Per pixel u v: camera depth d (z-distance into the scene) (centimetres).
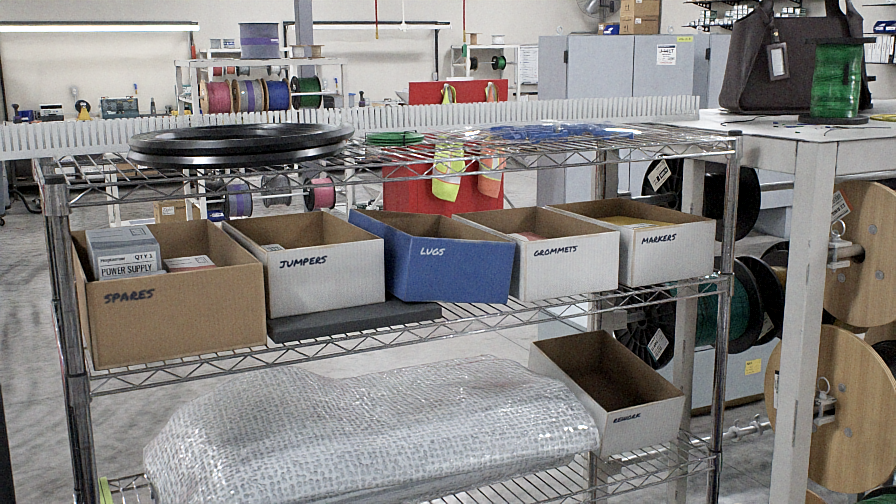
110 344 127.0
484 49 1389.9
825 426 180.5
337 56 1290.3
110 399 464.5
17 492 368.3
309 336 139.5
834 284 179.8
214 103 638.3
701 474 376.7
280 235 171.6
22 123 1078.5
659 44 711.3
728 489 363.8
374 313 145.2
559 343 204.7
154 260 142.0
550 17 1429.1
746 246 792.0
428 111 181.6
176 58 1194.9
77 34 1137.1
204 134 154.9
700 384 420.3
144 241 143.3
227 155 129.7
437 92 661.7
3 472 150.4
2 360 524.5
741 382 431.9
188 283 130.0
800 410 172.5
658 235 166.9
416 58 1343.8
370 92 1323.1
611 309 162.6
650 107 199.7
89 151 152.7
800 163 164.3
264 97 659.2
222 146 128.7
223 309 133.1
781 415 175.5
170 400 462.2
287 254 141.9
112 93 1169.2
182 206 803.8
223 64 629.7
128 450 405.4
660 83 719.5
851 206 174.0
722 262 174.3
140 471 385.2
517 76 1357.8
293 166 1282.6
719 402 180.3
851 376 173.4
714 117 211.1
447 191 670.5
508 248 155.0
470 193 698.0
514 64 1363.4
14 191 997.4
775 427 177.3
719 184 234.1
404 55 1334.5
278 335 137.2
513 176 1223.3
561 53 685.1
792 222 167.6
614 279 165.0
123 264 140.2
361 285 148.8
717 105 749.6
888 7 1002.1
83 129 151.5
